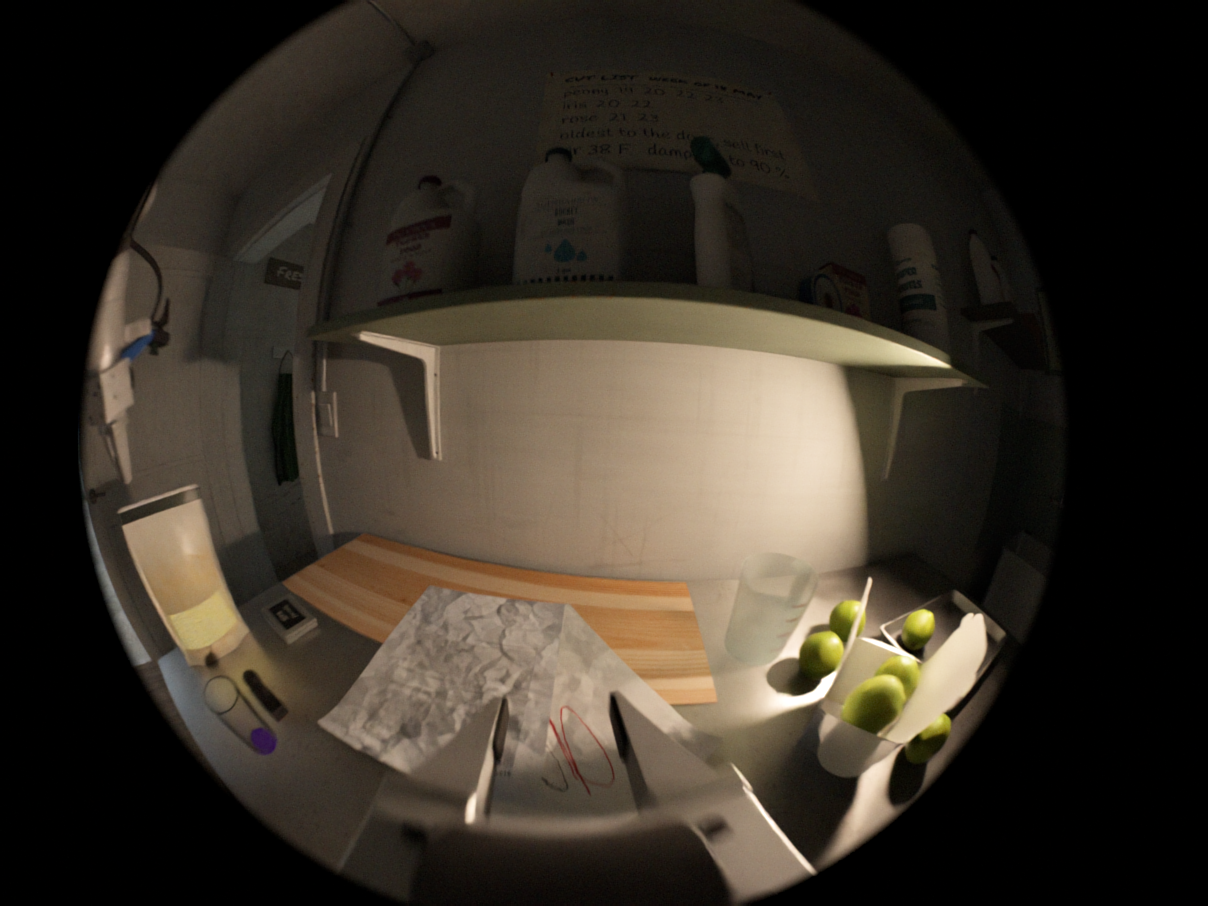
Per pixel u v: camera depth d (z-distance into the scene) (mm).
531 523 574
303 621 285
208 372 683
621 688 289
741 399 478
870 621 294
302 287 575
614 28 301
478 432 561
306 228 1352
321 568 446
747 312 254
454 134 459
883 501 447
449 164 477
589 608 454
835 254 390
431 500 604
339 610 352
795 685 239
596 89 389
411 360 561
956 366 183
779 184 379
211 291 578
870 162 285
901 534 443
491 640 365
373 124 470
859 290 298
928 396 384
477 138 456
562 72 383
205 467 697
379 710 207
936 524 411
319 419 633
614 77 372
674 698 266
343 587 412
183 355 503
